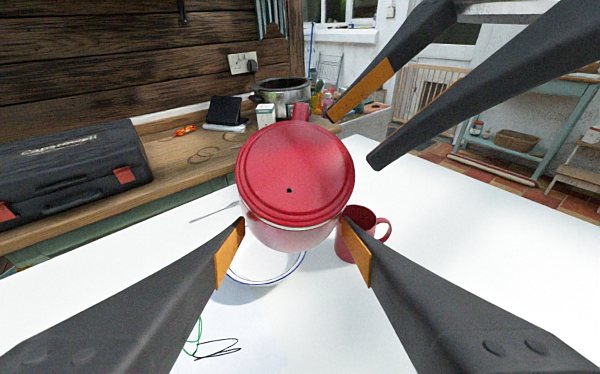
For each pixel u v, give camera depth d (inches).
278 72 50.27
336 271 18.66
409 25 7.83
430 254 19.53
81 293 18.17
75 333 2.47
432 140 110.18
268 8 41.36
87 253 21.43
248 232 21.03
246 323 15.75
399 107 126.54
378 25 114.61
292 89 37.13
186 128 40.38
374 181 28.52
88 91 34.38
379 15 112.34
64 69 32.01
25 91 30.86
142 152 27.05
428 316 2.79
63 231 23.10
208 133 39.66
